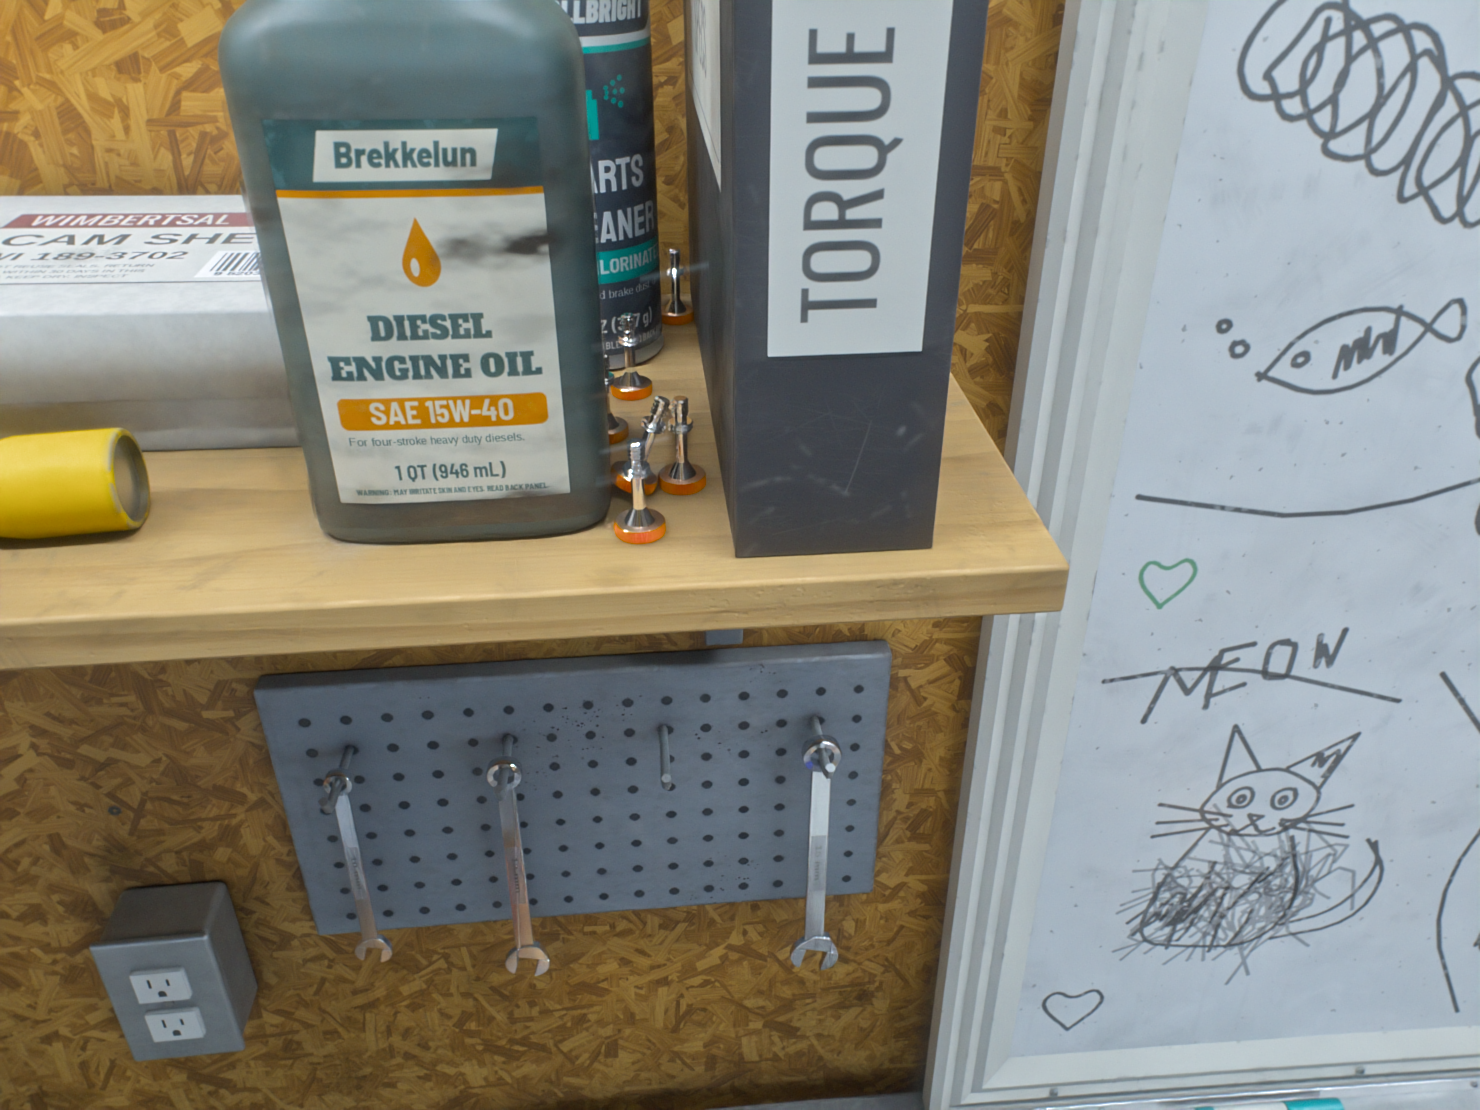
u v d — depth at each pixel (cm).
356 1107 98.2
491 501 41.3
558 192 36.5
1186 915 88.2
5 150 58.0
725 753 79.8
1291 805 83.1
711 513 44.0
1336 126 58.6
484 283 37.3
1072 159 57.0
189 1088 94.9
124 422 47.4
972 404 69.9
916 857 89.3
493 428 39.9
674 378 54.6
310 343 38.0
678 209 62.3
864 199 35.1
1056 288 60.3
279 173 35.2
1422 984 94.9
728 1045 98.8
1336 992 94.5
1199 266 61.6
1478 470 69.9
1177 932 89.1
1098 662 74.9
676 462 45.2
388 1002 92.0
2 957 85.5
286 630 39.3
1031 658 72.9
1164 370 64.6
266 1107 97.0
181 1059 93.0
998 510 44.2
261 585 39.9
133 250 50.7
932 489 40.6
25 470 40.5
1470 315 64.6
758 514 40.5
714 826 83.2
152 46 56.2
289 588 39.7
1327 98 57.8
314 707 74.6
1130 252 60.0
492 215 36.3
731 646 77.5
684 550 41.8
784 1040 99.1
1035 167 63.0
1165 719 77.9
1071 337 62.0
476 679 74.7
